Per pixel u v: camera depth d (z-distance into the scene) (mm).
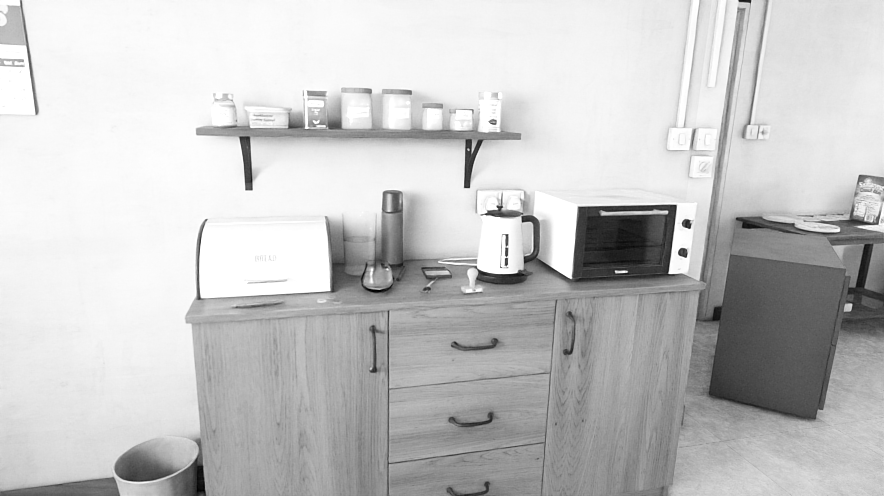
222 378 1519
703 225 2350
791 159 3759
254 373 1539
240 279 1589
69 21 1617
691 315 1877
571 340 1730
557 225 1874
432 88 1928
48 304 1779
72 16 1616
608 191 2060
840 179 3907
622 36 2060
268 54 1771
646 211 1751
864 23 3652
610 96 2104
